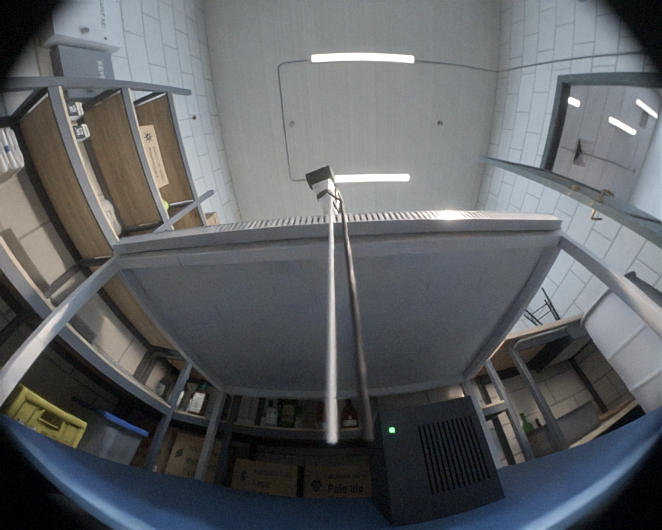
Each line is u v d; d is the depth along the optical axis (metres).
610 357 0.558
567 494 0.092
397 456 0.277
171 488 0.275
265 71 1.903
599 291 1.043
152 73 1.046
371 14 1.536
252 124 2.259
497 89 1.884
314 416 1.268
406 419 0.332
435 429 0.306
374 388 0.936
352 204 2.912
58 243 0.602
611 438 0.163
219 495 0.355
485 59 1.707
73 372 0.589
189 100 1.571
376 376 0.849
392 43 1.727
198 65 1.574
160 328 0.610
